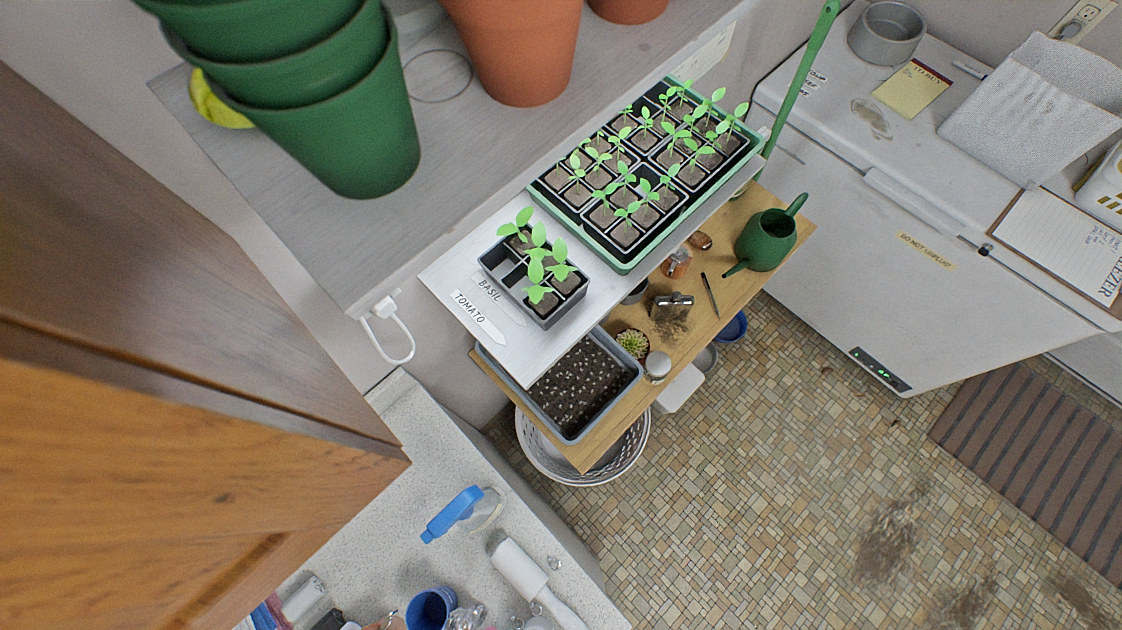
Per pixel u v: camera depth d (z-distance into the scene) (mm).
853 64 1366
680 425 1815
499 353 733
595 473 1655
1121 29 1176
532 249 691
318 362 391
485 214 324
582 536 1672
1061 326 1173
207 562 277
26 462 144
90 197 248
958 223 1178
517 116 343
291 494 284
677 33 374
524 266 749
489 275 758
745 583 1611
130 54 345
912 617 1567
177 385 181
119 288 197
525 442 1555
